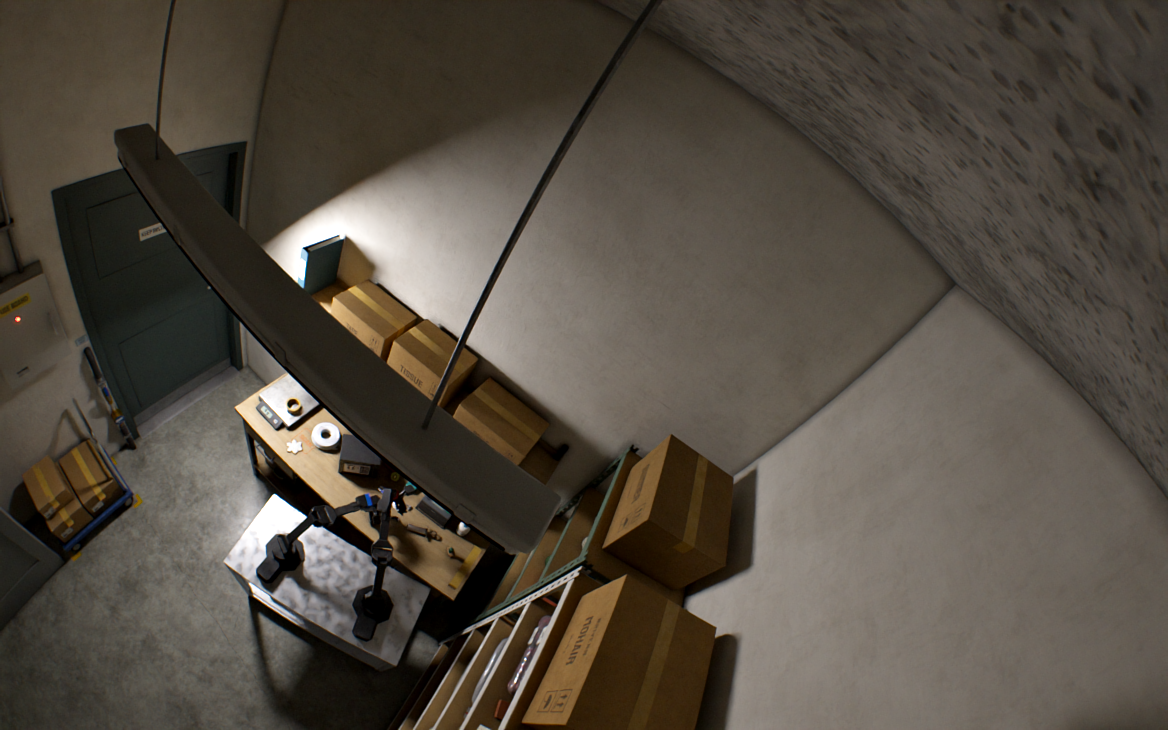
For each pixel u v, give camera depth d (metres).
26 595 0.748
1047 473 0.503
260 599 1.820
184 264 1.865
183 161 1.421
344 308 1.693
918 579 0.654
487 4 1.164
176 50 1.006
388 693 1.944
